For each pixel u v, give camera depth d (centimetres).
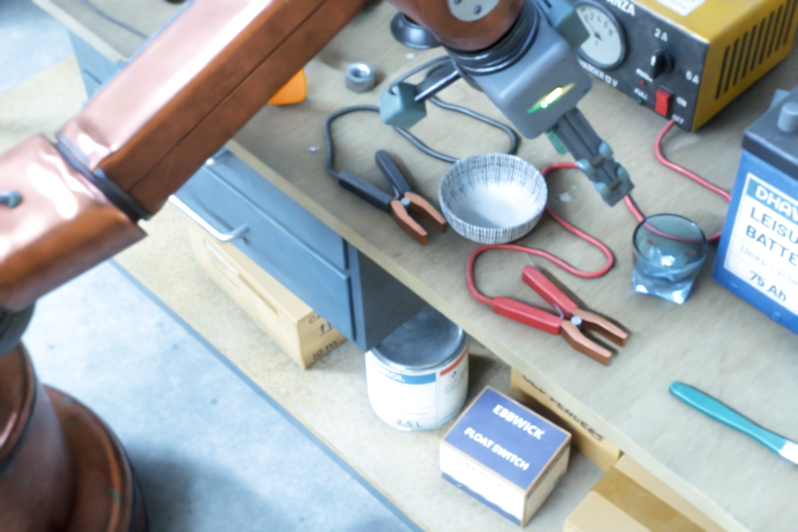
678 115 128.1
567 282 116.3
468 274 115.7
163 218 211.9
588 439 179.4
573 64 78.3
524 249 118.1
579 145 85.2
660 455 104.0
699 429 105.8
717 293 116.0
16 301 70.5
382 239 119.1
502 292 115.2
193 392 214.5
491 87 77.7
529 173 120.6
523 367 110.9
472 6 70.8
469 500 177.6
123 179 70.4
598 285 116.1
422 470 180.7
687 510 159.5
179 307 199.2
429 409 181.1
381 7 142.9
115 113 70.2
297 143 127.5
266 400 193.3
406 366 173.4
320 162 125.7
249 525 197.9
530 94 77.8
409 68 135.9
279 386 189.6
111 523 176.9
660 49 123.4
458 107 131.1
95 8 140.5
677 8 122.6
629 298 115.2
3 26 278.3
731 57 125.2
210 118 72.4
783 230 105.8
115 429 209.0
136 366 217.7
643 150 128.5
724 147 129.2
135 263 205.0
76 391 213.8
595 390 108.2
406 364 173.7
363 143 127.8
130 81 71.0
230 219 149.7
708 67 122.1
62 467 171.3
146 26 139.2
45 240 68.6
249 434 209.2
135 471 203.8
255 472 204.4
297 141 127.7
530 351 110.7
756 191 105.4
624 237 120.3
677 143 129.4
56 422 171.9
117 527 177.6
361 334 142.9
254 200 141.2
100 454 183.1
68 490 173.8
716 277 116.0
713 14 122.2
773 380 109.5
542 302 114.5
